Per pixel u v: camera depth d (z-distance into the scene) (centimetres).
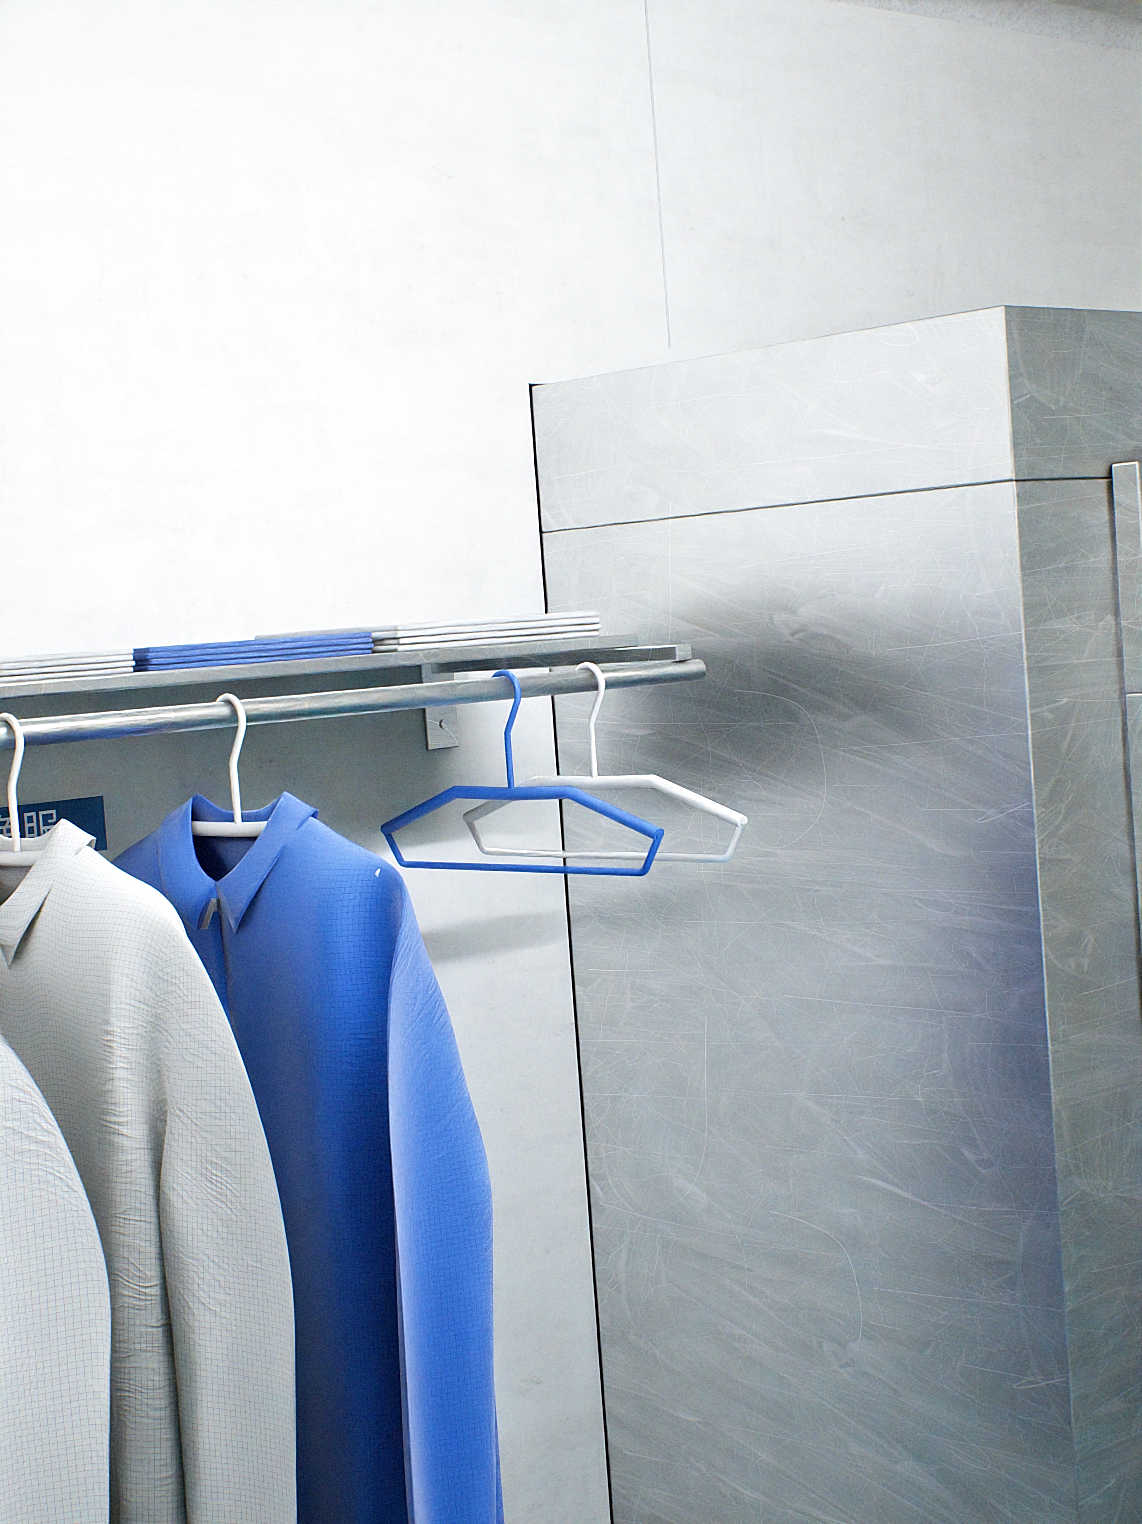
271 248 301.6
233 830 245.4
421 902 315.8
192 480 293.7
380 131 312.8
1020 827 278.1
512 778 269.4
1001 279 394.9
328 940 231.2
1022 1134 281.6
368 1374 231.9
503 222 326.1
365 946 231.5
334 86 308.1
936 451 282.0
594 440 321.2
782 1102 307.5
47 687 242.4
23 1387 198.9
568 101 333.9
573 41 334.7
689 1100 319.1
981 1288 287.7
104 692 285.4
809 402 294.8
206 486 295.0
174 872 248.4
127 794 287.3
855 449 290.4
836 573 294.1
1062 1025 279.5
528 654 283.6
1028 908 278.3
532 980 328.0
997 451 276.0
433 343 318.1
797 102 363.8
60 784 281.5
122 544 287.2
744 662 305.8
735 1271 315.8
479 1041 321.9
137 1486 212.4
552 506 327.8
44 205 281.0
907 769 288.9
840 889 297.8
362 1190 231.8
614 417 318.2
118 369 287.1
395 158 314.3
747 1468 317.3
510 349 326.7
